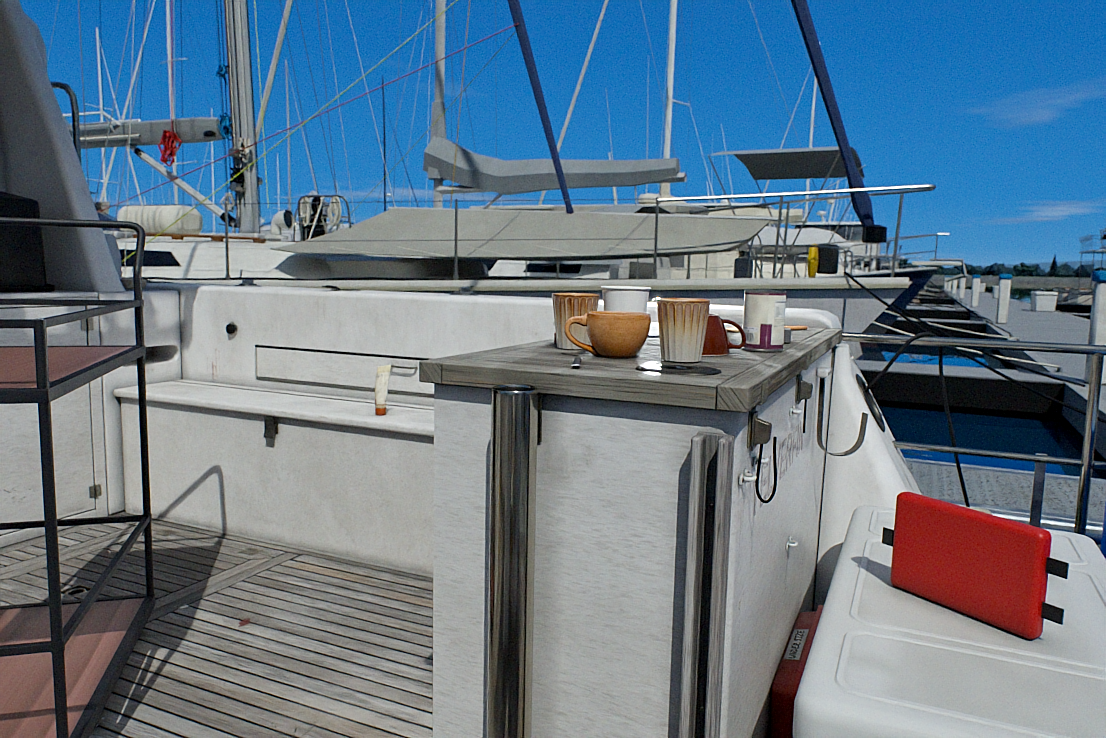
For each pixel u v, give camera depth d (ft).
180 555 8.587
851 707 3.319
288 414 8.588
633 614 3.634
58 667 4.498
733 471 3.421
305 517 8.737
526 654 3.617
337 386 9.585
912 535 4.445
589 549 3.695
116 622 6.335
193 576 8.025
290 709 5.674
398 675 6.177
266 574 8.115
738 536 3.526
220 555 8.614
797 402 4.973
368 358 9.367
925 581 4.389
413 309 9.038
